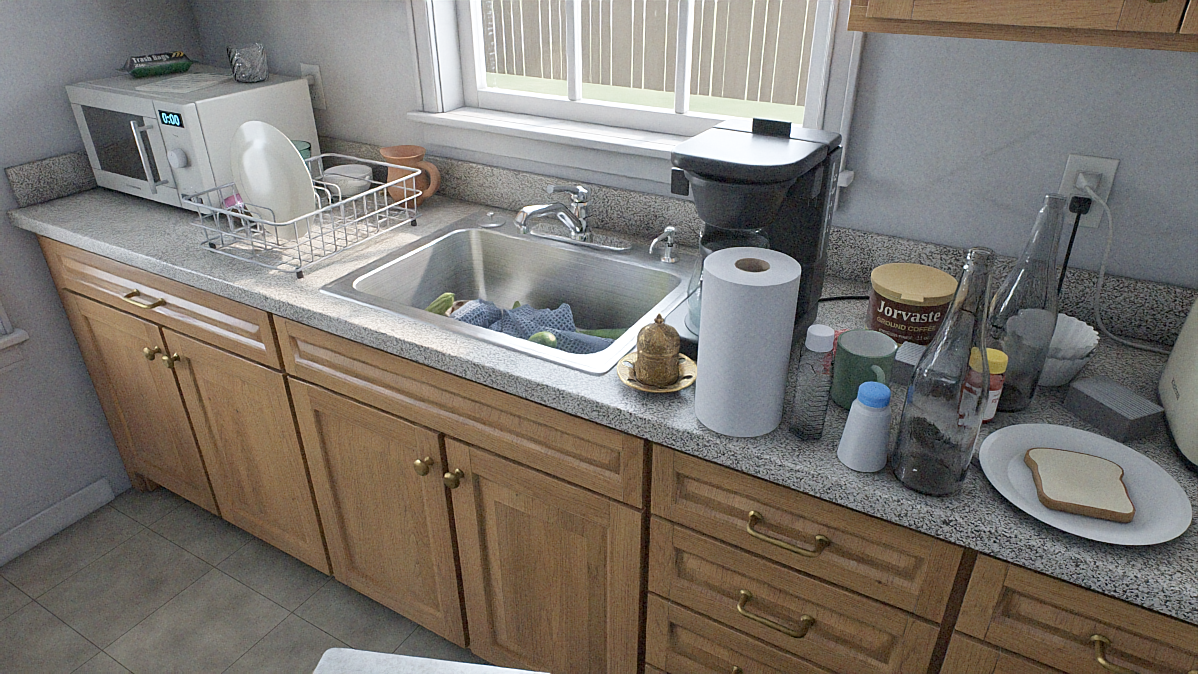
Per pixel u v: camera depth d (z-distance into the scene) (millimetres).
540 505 1338
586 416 1145
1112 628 893
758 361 986
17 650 1824
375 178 2041
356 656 879
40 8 1843
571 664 1488
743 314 956
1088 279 1274
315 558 1858
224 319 1611
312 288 1470
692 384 1162
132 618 1905
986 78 1245
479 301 1595
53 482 2138
